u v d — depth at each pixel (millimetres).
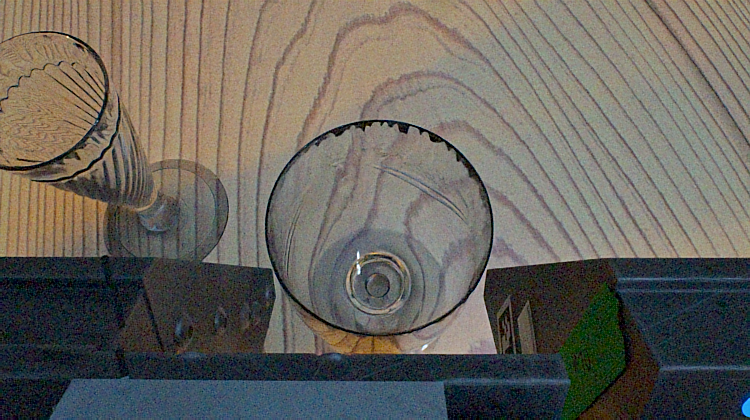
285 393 57
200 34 347
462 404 60
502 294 145
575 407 90
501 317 145
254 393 57
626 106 328
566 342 94
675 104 328
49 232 304
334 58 340
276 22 349
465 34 345
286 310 289
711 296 74
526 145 320
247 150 320
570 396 92
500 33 345
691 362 65
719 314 71
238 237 302
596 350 82
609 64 337
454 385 59
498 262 297
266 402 56
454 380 58
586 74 335
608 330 78
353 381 58
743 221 303
